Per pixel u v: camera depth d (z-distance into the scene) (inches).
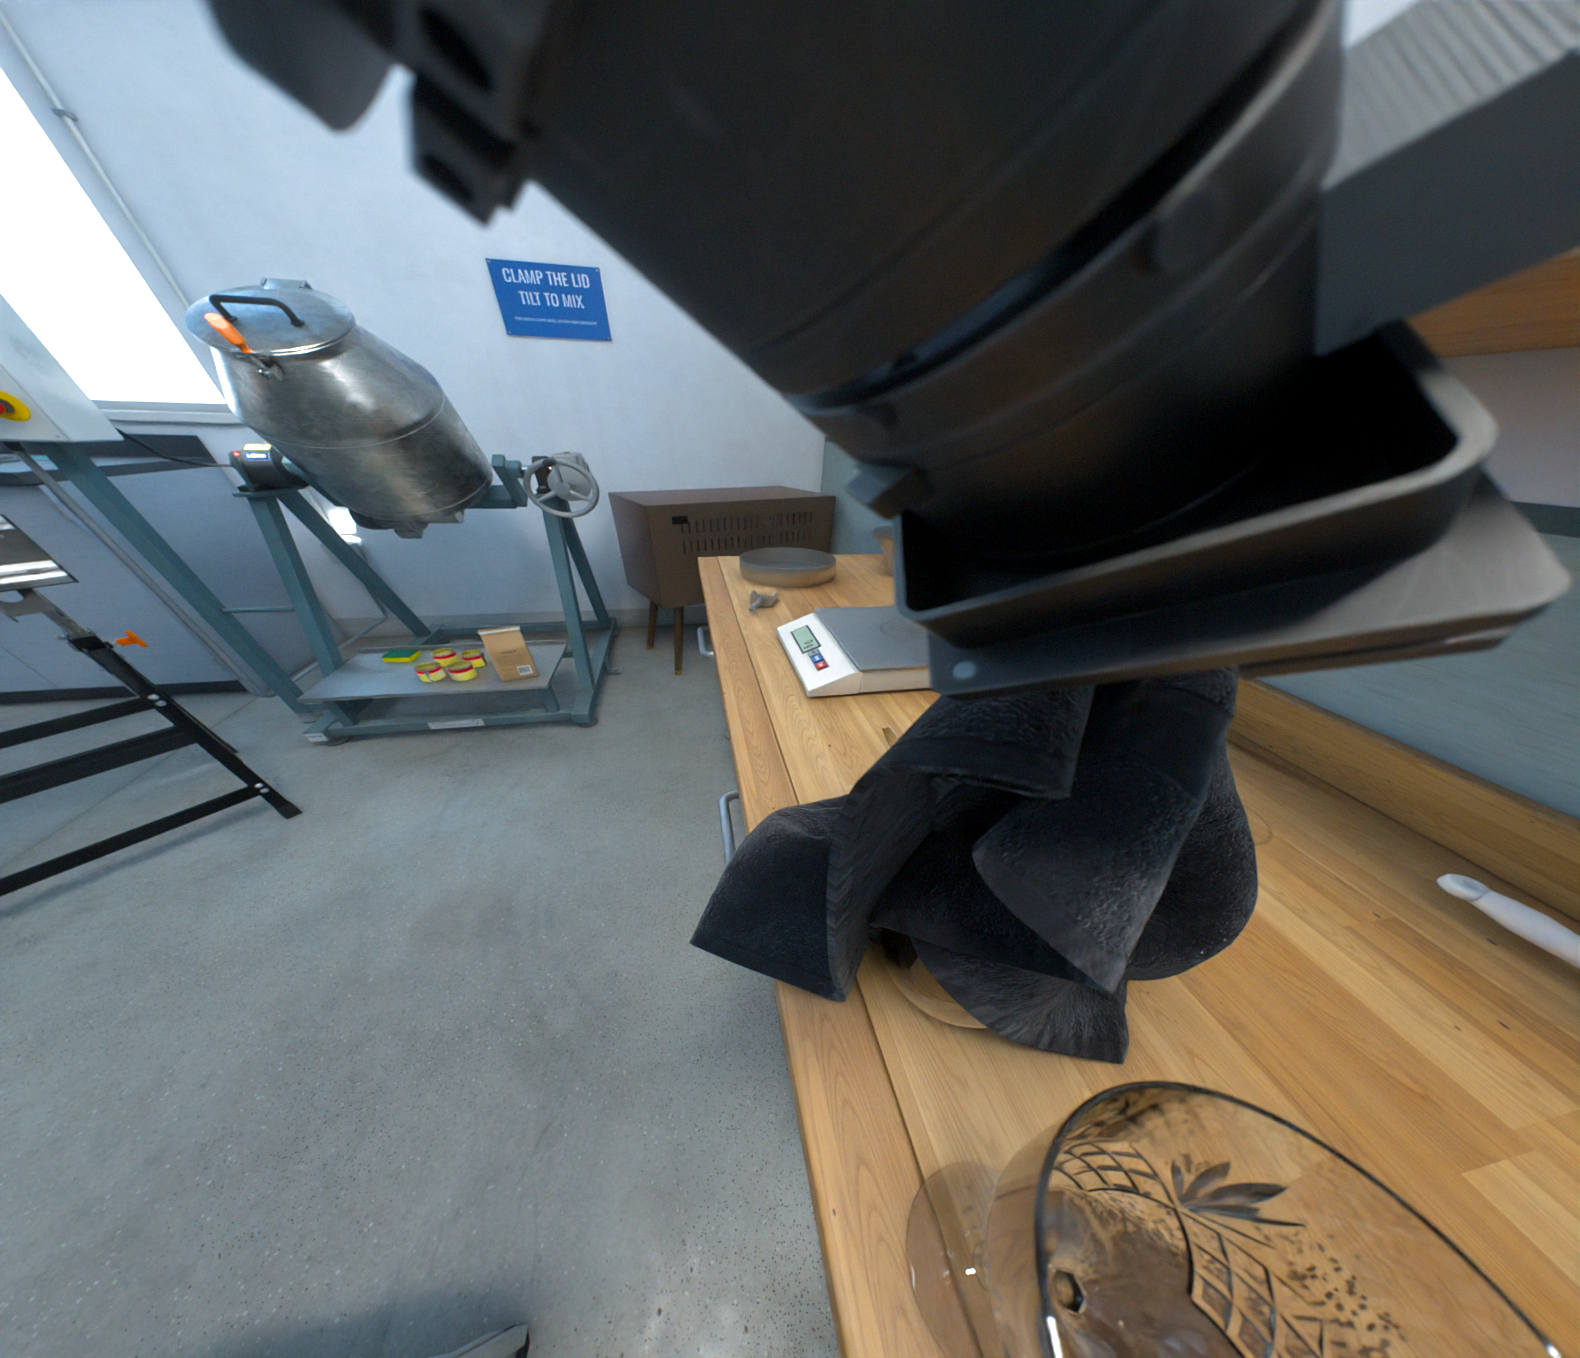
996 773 4.35
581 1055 29.91
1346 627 2.28
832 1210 7.69
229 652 62.74
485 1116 27.17
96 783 50.15
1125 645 2.90
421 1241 23.00
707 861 43.42
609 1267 22.46
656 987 33.63
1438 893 13.47
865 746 18.93
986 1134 8.58
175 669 60.88
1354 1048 9.96
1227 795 6.57
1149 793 4.87
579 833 45.93
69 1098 27.37
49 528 48.38
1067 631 3.17
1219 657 2.62
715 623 30.12
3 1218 23.28
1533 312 9.27
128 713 38.48
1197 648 2.65
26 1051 29.29
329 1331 20.68
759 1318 21.29
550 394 65.10
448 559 77.98
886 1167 8.16
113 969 33.68
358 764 54.02
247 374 36.99
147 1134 26.11
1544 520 13.12
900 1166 8.17
